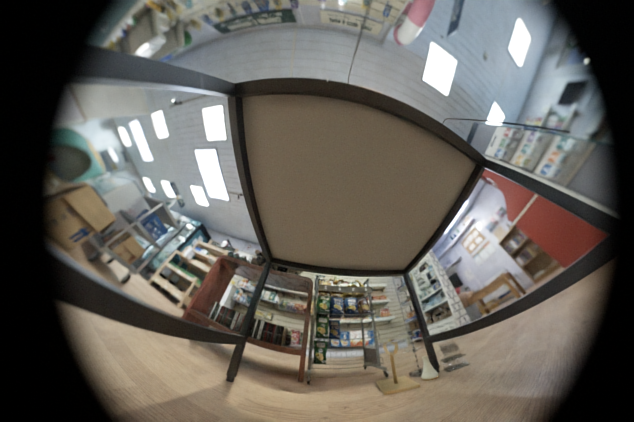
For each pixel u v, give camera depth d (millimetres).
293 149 423
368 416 169
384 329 2050
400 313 2351
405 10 444
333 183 500
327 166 460
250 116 342
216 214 2732
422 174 451
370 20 620
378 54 1007
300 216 606
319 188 515
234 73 1068
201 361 255
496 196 1543
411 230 648
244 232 3071
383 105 295
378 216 592
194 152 1680
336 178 488
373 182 490
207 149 1689
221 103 1290
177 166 1821
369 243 712
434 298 1490
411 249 758
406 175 462
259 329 631
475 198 2134
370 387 375
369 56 1038
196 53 714
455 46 673
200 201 2432
